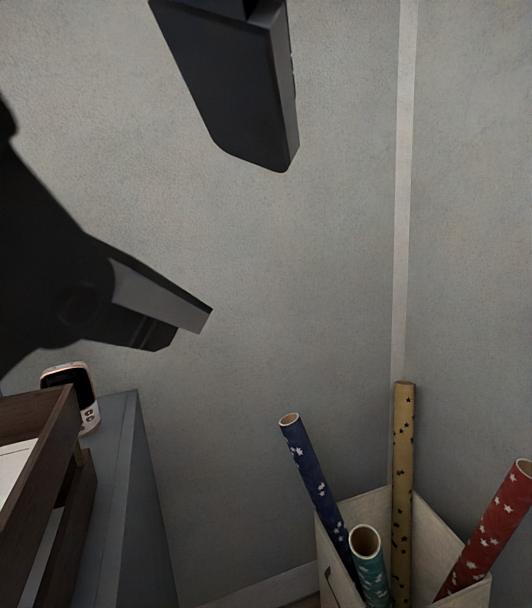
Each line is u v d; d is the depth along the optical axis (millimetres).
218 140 88
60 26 519
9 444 371
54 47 522
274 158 83
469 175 619
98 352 645
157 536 623
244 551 866
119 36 542
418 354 823
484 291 625
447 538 743
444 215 687
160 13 58
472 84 589
